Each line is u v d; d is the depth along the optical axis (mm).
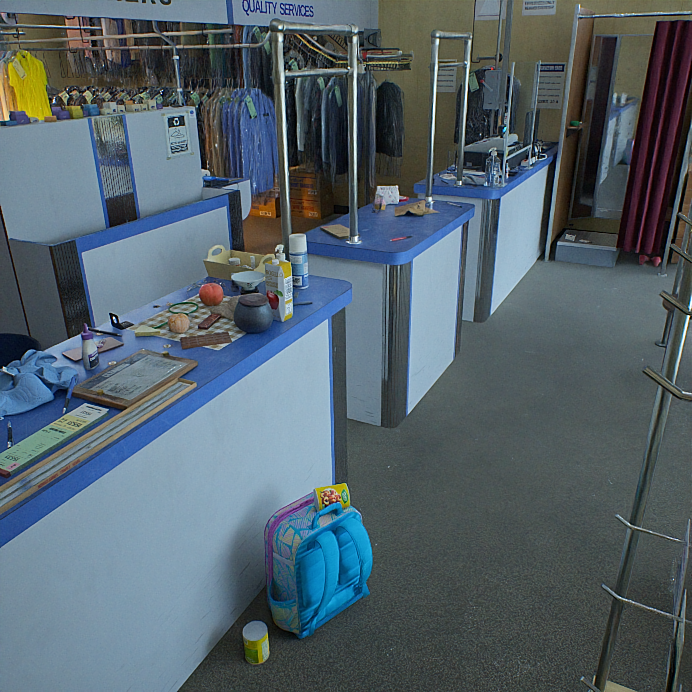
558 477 2847
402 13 6381
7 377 1642
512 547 2448
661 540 2475
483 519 2597
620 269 5539
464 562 2379
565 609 2174
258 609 2187
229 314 2112
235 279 2316
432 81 3476
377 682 1929
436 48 3408
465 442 3110
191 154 4222
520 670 1962
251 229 6930
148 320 2120
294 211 7431
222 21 4471
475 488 2781
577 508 2653
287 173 2349
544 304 4792
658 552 2416
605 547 2443
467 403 3454
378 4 6454
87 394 1627
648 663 1980
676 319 1148
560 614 2155
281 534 1974
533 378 3711
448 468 2917
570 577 2306
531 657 2003
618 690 1758
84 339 1760
